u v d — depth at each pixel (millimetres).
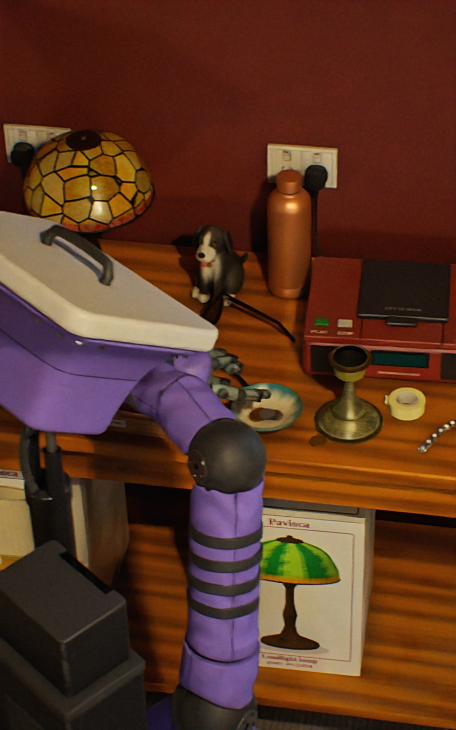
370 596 3183
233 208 3009
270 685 3028
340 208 2970
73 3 2817
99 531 3038
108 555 3131
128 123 2940
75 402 2015
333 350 2623
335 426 2650
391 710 2979
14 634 2043
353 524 2815
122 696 2049
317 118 2869
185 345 1956
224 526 2200
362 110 2844
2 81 2933
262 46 2804
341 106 2847
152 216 3050
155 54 2849
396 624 3129
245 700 2315
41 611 1982
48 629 1961
